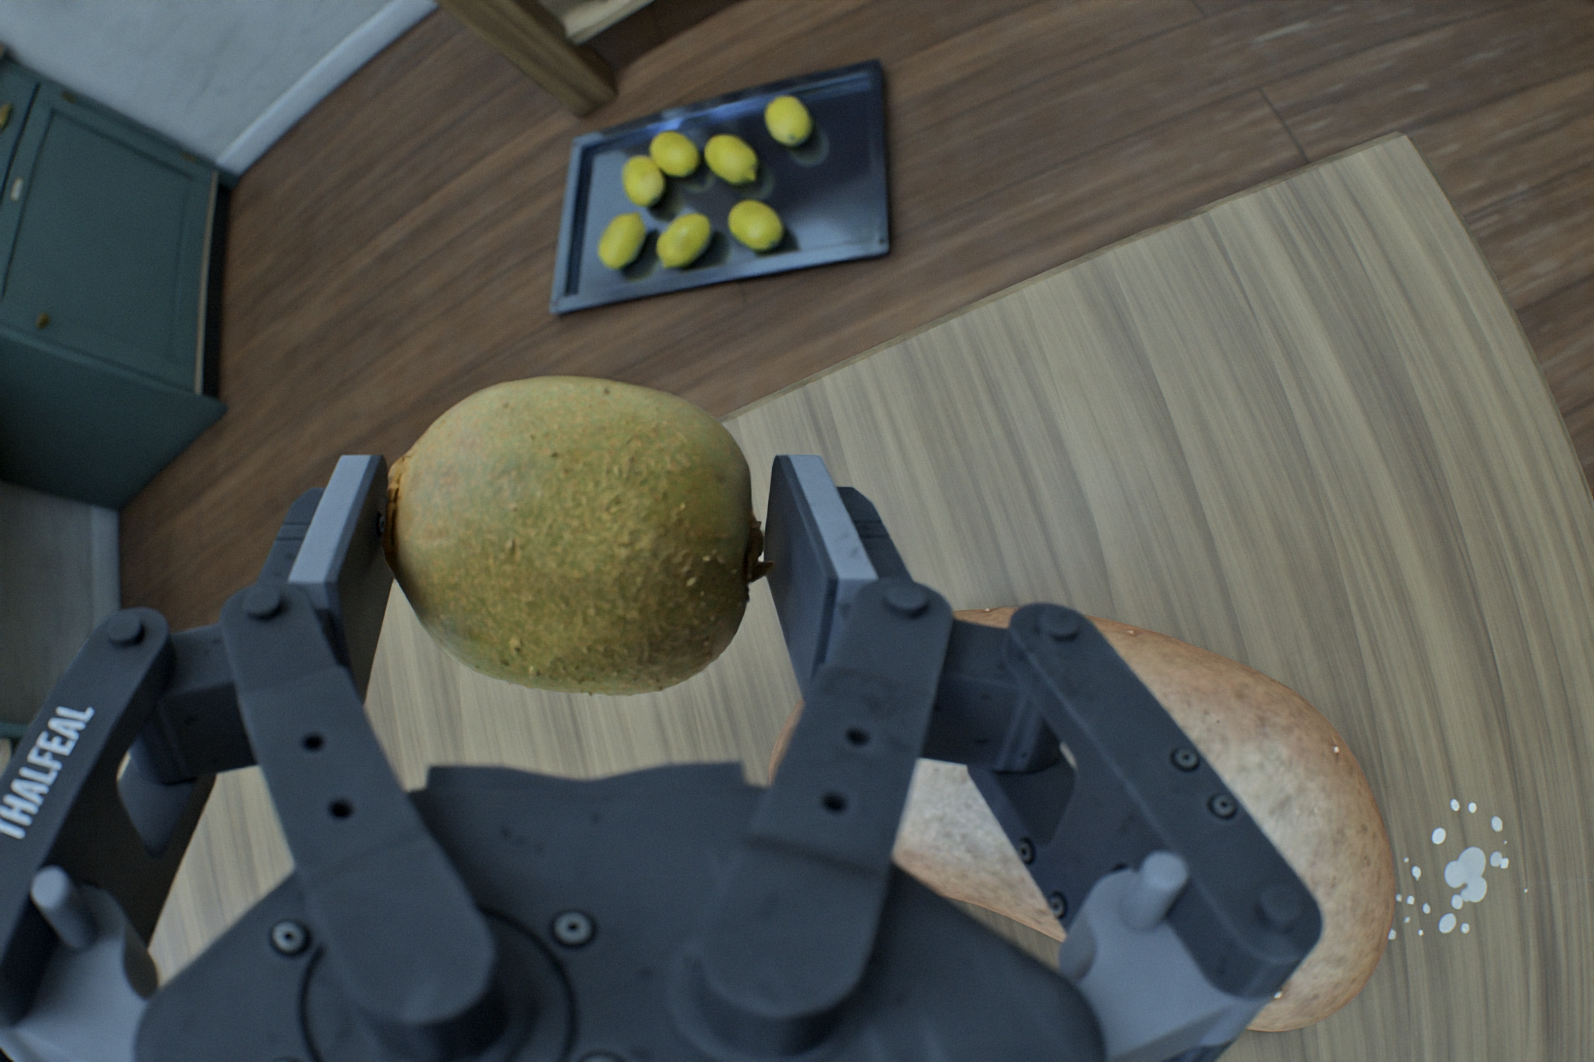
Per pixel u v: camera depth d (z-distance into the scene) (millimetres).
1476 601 165
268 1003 59
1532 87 824
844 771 83
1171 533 201
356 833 70
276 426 1725
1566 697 148
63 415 1583
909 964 72
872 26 1294
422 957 58
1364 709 174
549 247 1473
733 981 61
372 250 1691
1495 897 147
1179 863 81
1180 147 1061
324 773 75
